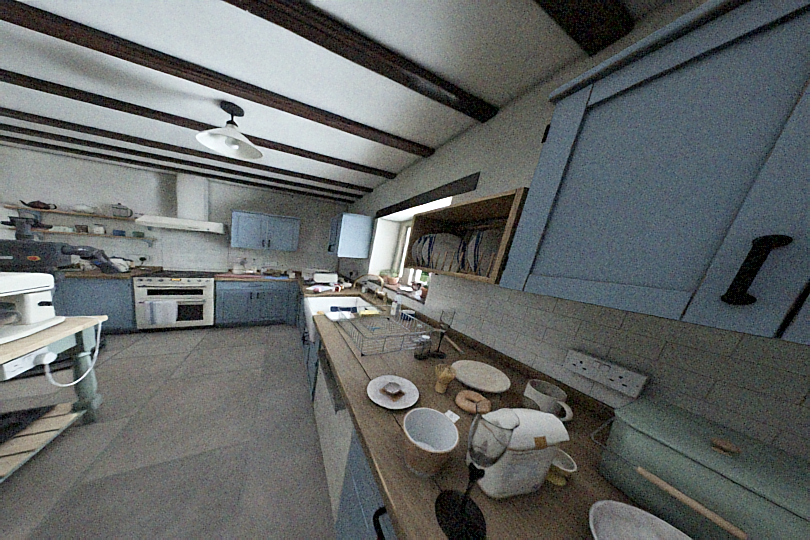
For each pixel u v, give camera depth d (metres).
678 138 0.302
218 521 0.761
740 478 0.279
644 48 0.326
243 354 1.911
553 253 0.431
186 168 2.080
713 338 0.433
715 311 0.262
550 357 0.687
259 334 2.361
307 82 0.877
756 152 0.251
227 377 1.570
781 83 0.241
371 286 2.085
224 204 2.566
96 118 1.289
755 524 0.269
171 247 2.471
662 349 0.489
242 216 2.415
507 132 0.893
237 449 1.031
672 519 0.327
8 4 0.645
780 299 0.228
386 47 0.702
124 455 0.961
